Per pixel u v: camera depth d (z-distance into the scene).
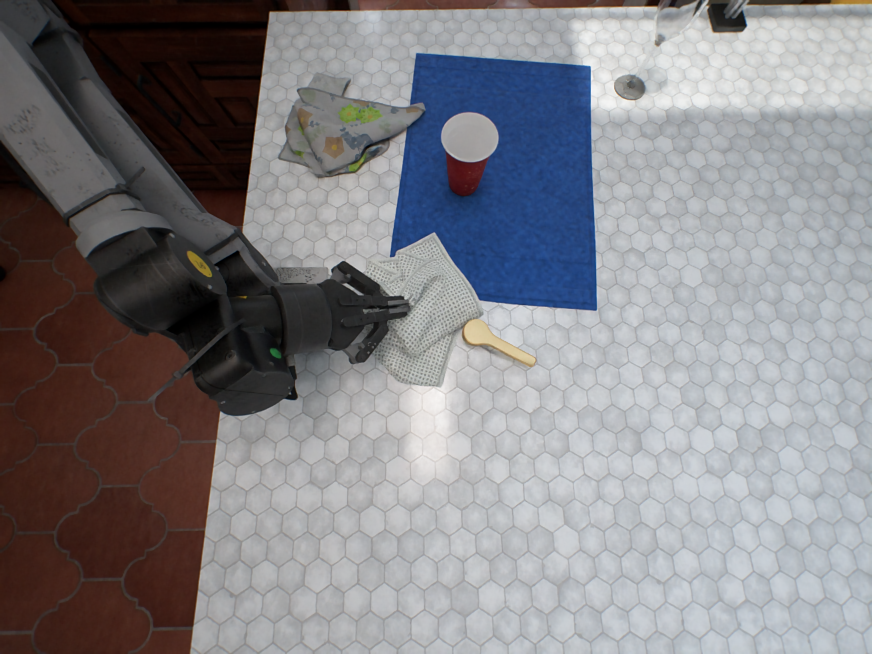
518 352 0.475
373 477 0.464
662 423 0.482
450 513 0.454
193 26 0.972
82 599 1.069
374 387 0.492
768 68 0.634
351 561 0.440
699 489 0.462
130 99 0.914
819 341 0.511
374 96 0.615
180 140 1.064
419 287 0.470
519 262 0.535
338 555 0.442
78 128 0.235
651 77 0.627
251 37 0.762
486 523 0.451
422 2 1.667
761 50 0.644
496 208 0.558
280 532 0.448
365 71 0.628
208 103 0.931
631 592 0.433
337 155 0.554
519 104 0.607
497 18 0.660
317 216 0.557
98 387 1.223
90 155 0.231
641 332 0.513
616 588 0.434
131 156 0.318
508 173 0.574
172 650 1.038
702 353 0.506
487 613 0.427
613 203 0.565
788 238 0.551
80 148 0.229
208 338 0.259
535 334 0.512
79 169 0.227
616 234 0.552
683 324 0.517
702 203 0.566
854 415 0.486
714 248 0.547
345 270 0.398
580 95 0.613
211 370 0.245
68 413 1.201
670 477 0.466
